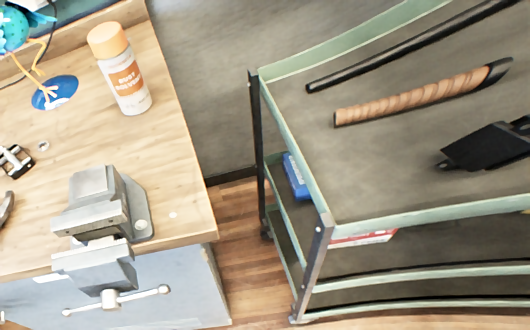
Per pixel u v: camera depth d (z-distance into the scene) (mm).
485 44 646
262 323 1303
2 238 792
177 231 621
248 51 1017
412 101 616
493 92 609
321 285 820
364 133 645
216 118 1259
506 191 545
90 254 526
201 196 630
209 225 601
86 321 1180
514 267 728
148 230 630
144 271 795
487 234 791
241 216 1507
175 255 722
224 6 905
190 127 1298
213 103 1196
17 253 755
